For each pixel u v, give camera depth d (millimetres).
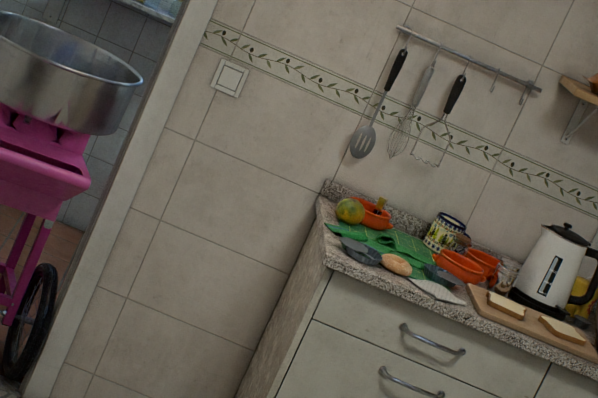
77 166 4297
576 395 3904
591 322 4317
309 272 4057
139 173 4333
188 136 4321
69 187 4262
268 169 4347
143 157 4323
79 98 4292
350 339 3859
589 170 4364
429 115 4319
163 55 4299
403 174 4357
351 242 3877
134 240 4388
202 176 4348
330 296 3832
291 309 4099
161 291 4425
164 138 4321
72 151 4428
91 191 6200
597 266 4183
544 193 4377
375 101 4307
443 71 4291
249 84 4290
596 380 3854
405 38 4268
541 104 4317
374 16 4252
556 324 3976
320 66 4283
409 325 3853
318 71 4285
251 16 4246
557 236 4118
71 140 4417
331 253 3789
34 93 4257
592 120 4330
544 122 4329
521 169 4360
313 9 4245
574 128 4282
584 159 4356
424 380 3888
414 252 4153
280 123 4317
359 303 3838
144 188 4354
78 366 4473
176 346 4464
